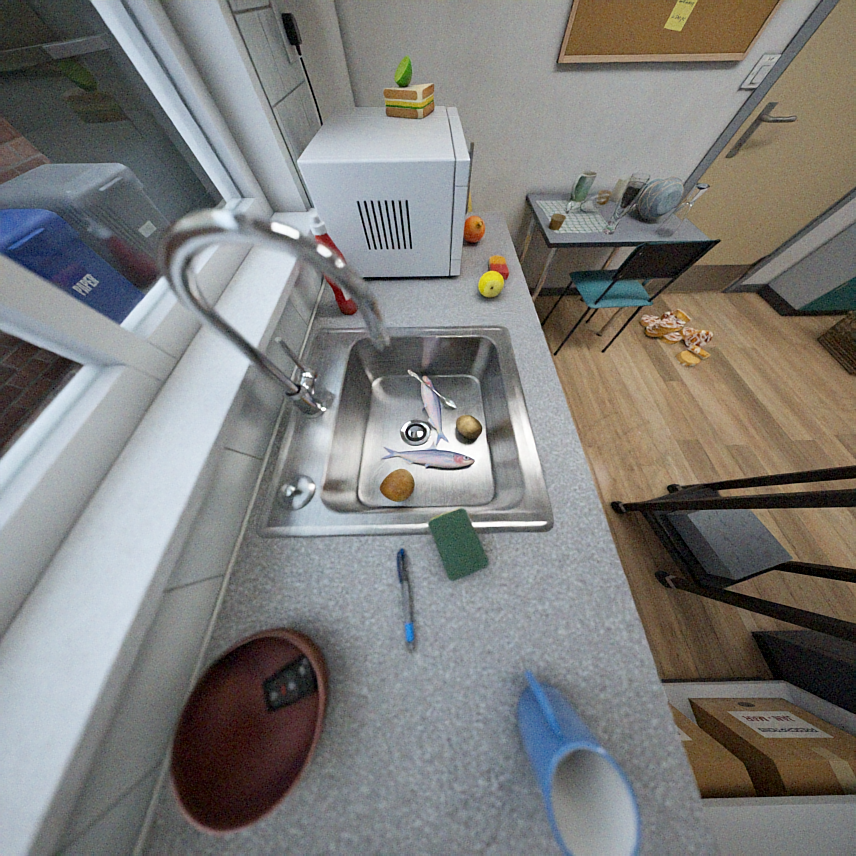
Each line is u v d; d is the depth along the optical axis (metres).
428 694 0.300
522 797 0.262
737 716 0.761
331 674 0.310
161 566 0.256
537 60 0.988
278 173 0.563
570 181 1.352
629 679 0.306
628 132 1.181
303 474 0.433
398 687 0.303
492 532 0.386
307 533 0.385
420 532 0.385
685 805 0.259
